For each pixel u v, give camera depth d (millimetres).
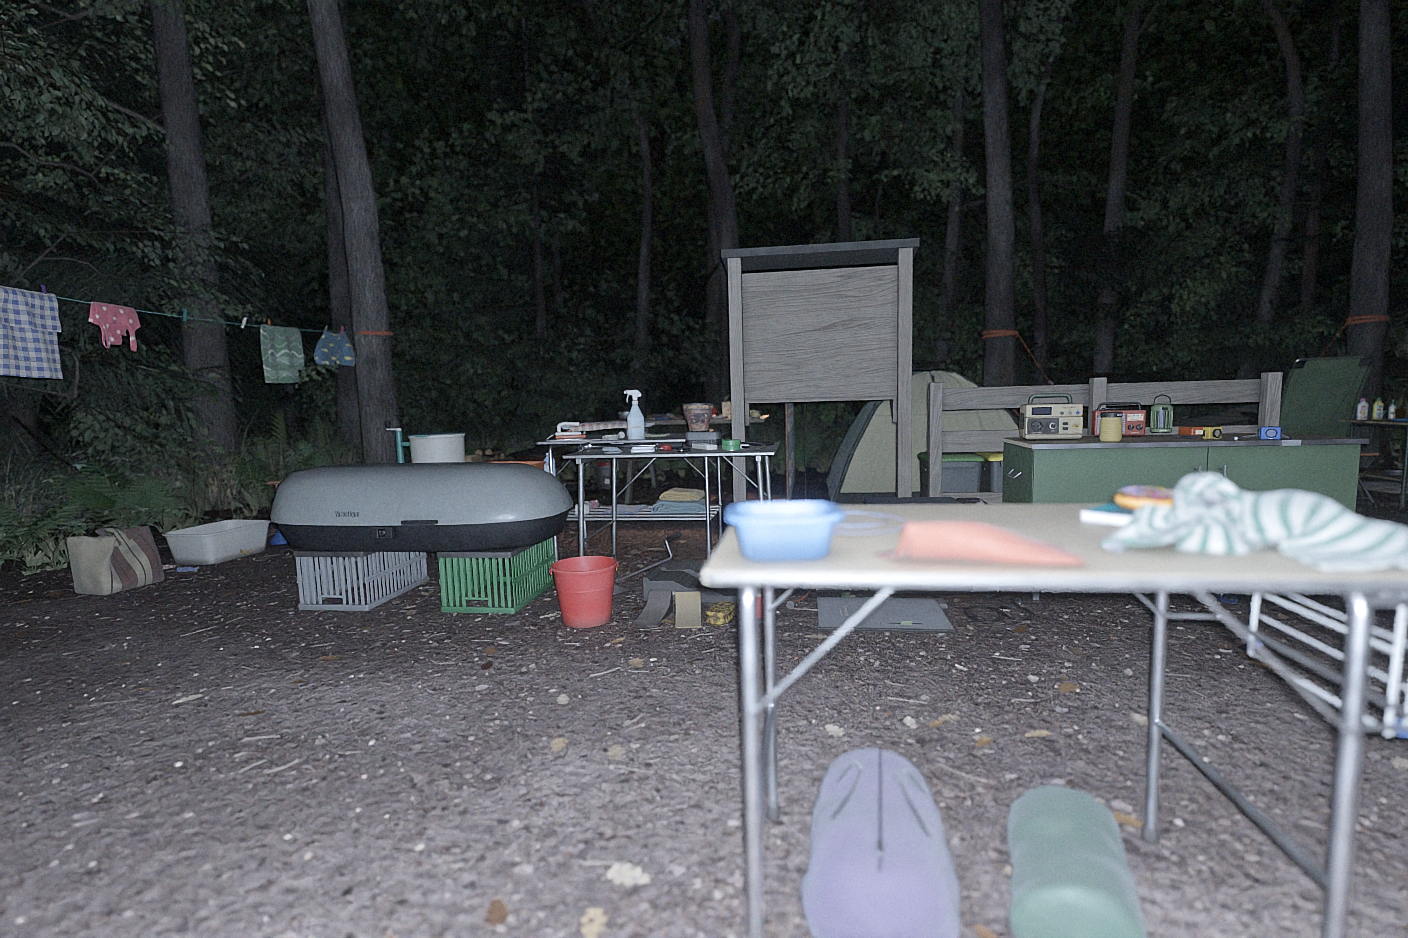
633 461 6261
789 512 1065
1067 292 10954
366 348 5598
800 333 3550
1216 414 7724
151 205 5395
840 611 2877
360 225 5493
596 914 1240
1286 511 950
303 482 3101
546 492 3103
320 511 3005
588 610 2794
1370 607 848
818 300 3518
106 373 5682
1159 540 938
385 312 5674
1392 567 854
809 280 3512
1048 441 3004
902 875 1043
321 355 5085
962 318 9076
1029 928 1076
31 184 7833
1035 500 2904
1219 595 2897
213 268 6465
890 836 1122
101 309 3496
